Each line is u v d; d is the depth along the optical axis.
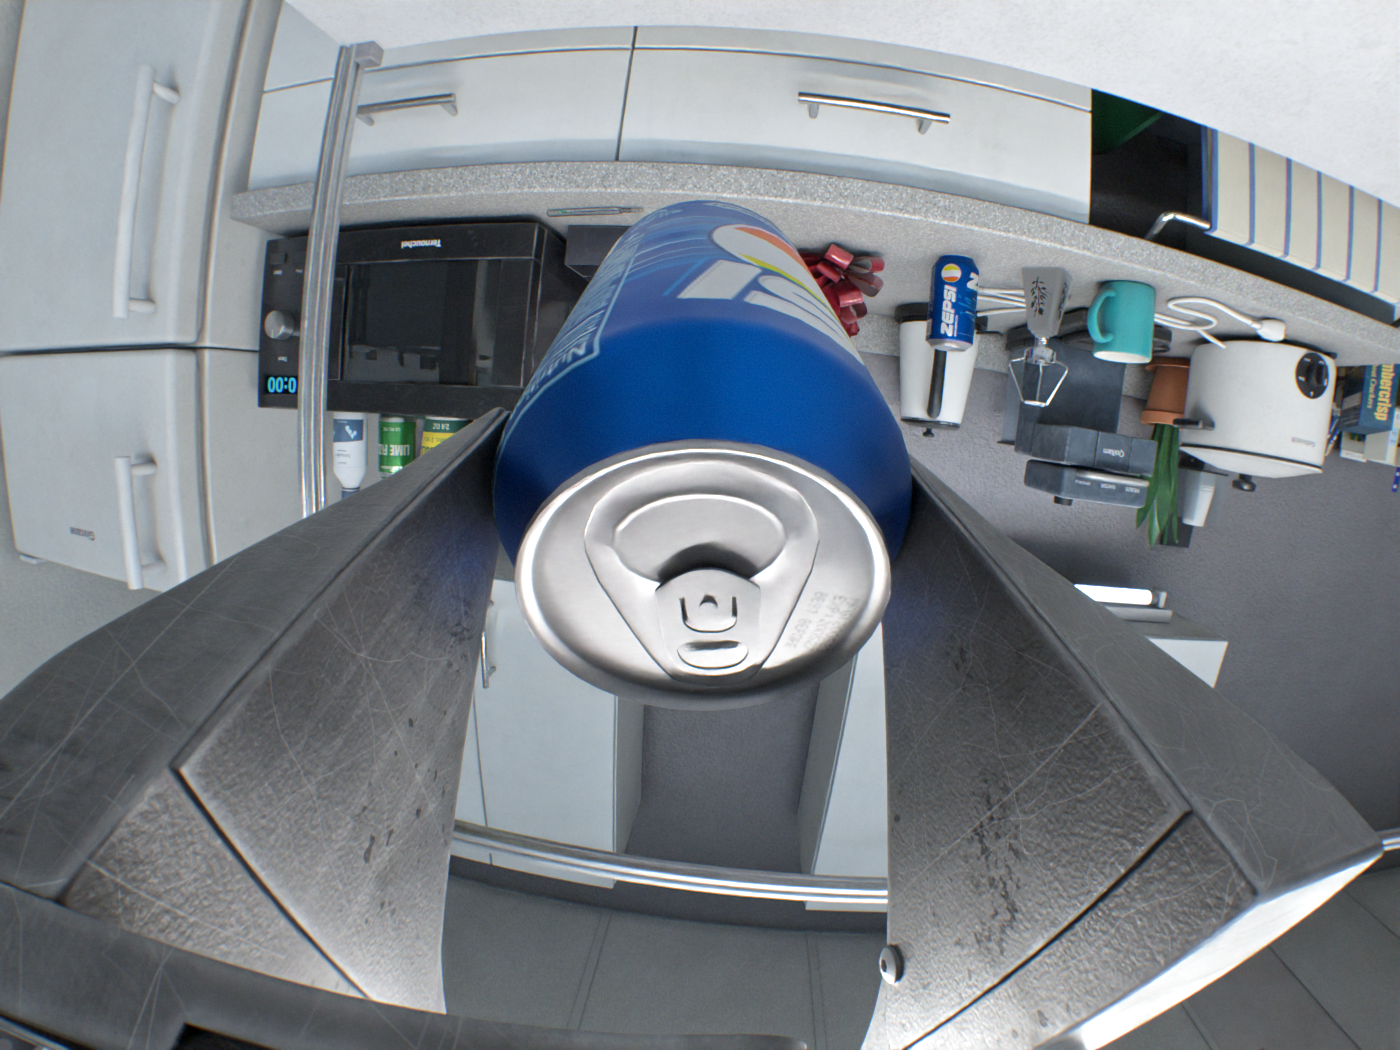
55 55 0.477
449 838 0.070
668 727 1.332
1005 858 0.053
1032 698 0.053
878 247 0.677
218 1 0.473
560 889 1.455
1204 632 0.955
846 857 1.020
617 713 1.000
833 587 0.073
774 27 0.371
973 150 0.557
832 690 1.120
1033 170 0.557
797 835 1.379
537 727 0.991
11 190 0.519
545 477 0.064
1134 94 0.357
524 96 0.564
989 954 0.052
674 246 0.095
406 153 0.580
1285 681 1.254
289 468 0.831
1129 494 0.812
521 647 0.962
